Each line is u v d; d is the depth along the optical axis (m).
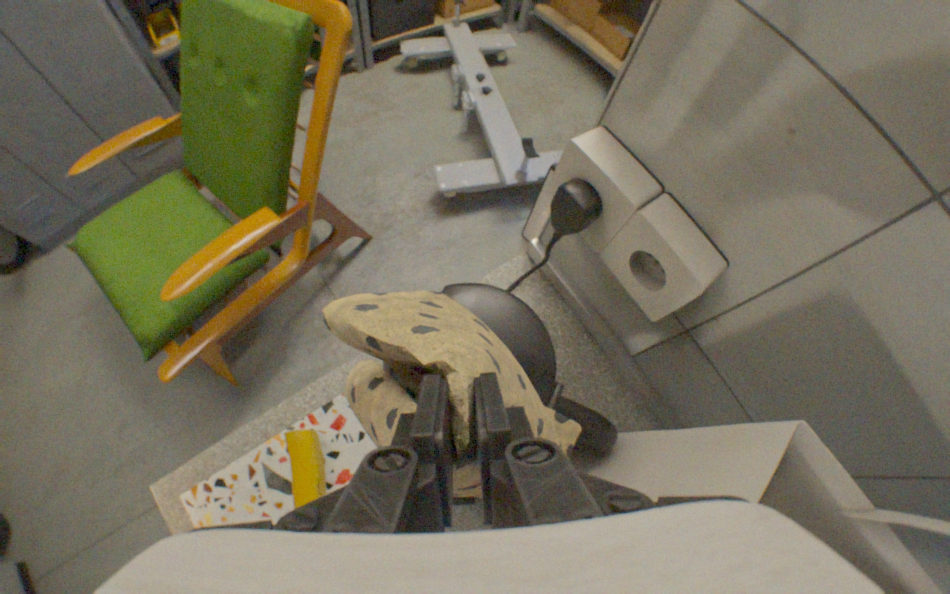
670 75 0.230
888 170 0.144
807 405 0.261
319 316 1.319
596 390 0.478
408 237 1.476
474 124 1.741
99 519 0.923
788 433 0.136
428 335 0.138
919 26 0.101
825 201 0.184
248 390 1.188
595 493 0.068
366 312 0.163
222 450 0.392
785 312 0.247
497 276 0.521
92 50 0.842
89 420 1.039
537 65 1.986
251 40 0.695
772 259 0.238
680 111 0.241
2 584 0.662
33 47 0.707
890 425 0.197
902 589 0.131
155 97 1.129
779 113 0.182
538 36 2.112
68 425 1.015
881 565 0.136
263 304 1.068
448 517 0.086
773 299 0.252
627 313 0.433
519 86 1.891
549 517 0.056
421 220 1.511
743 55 0.180
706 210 0.269
